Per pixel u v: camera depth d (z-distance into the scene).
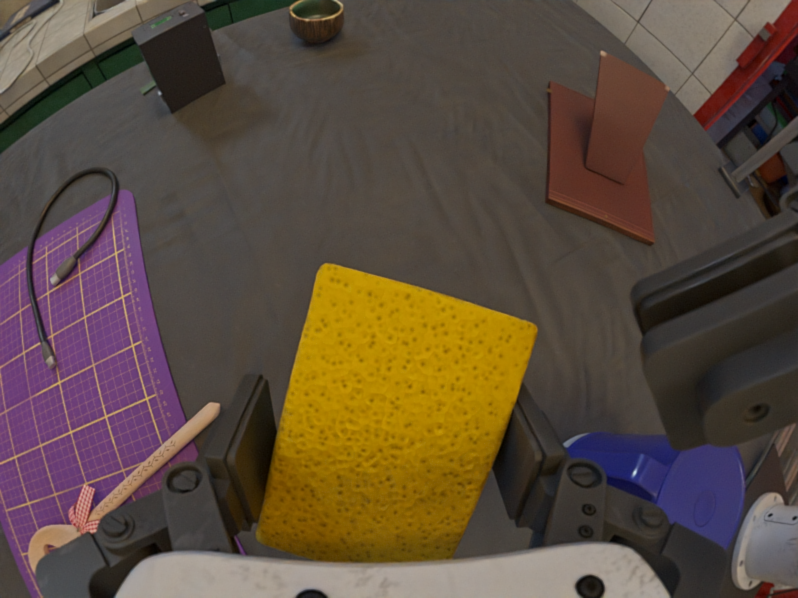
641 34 0.674
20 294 0.276
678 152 0.428
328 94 0.385
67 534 0.200
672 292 0.056
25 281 0.281
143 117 0.361
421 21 0.454
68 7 0.435
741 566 0.212
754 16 0.371
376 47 0.422
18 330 0.264
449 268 0.328
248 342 0.292
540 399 0.298
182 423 0.263
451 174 0.361
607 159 0.363
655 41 0.652
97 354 0.270
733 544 0.231
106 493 0.233
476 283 0.326
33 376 0.253
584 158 0.379
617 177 0.369
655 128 0.437
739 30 0.428
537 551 0.053
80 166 0.333
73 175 0.321
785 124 1.116
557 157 0.374
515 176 0.369
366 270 0.321
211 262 0.311
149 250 0.309
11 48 0.394
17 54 0.384
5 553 0.183
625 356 0.317
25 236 0.299
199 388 0.276
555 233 0.351
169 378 0.273
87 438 0.245
